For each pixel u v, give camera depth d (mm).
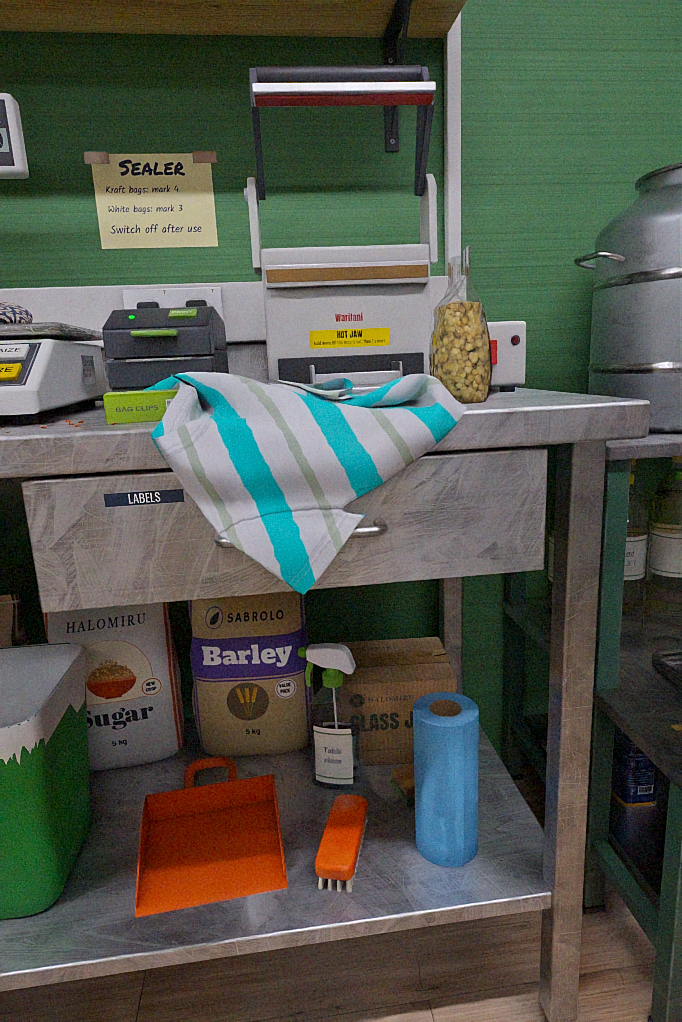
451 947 1039
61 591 633
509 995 958
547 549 1364
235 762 1147
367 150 1140
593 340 1099
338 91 818
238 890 866
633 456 898
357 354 968
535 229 1209
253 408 638
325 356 952
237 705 1134
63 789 874
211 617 1118
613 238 1008
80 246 1116
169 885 879
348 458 609
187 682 1327
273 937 801
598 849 1037
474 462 657
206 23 1028
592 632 749
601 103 1173
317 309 947
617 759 1114
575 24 1137
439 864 894
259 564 652
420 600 1353
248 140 1112
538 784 1418
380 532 622
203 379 697
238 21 1026
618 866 1002
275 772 1114
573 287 1243
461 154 1162
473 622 1381
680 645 1125
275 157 1123
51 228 1103
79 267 1123
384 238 1177
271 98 818
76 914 843
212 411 708
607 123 1182
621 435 665
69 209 1100
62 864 874
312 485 609
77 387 833
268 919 822
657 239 942
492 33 1123
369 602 1339
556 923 842
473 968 1002
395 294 953
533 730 1350
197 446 598
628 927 1061
